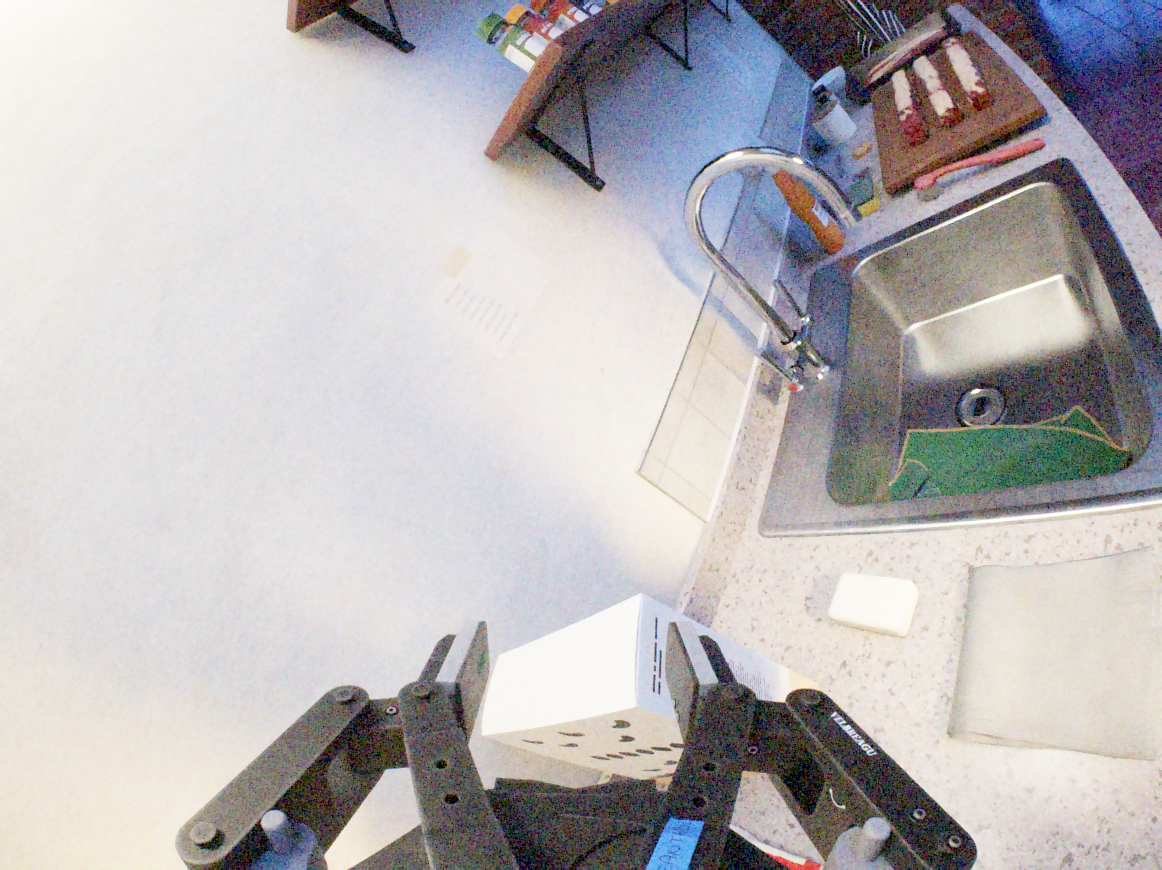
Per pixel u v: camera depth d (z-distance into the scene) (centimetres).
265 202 41.2
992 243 51.6
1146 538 18.7
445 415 47.6
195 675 31.5
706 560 58.3
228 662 33.3
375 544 42.1
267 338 40.0
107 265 32.2
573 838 6.1
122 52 32.4
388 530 42.9
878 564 41.9
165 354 34.8
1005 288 55.2
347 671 38.4
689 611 55.7
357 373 43.9
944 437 57.0
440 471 46.4
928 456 58.1
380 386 44.8
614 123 68.7
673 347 64.5
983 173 50.5
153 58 34.6
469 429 48.6
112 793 24.1
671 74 81.6
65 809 20.8
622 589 54.0
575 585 51.2
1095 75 92.2
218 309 37.8
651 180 69.7
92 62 30.3
